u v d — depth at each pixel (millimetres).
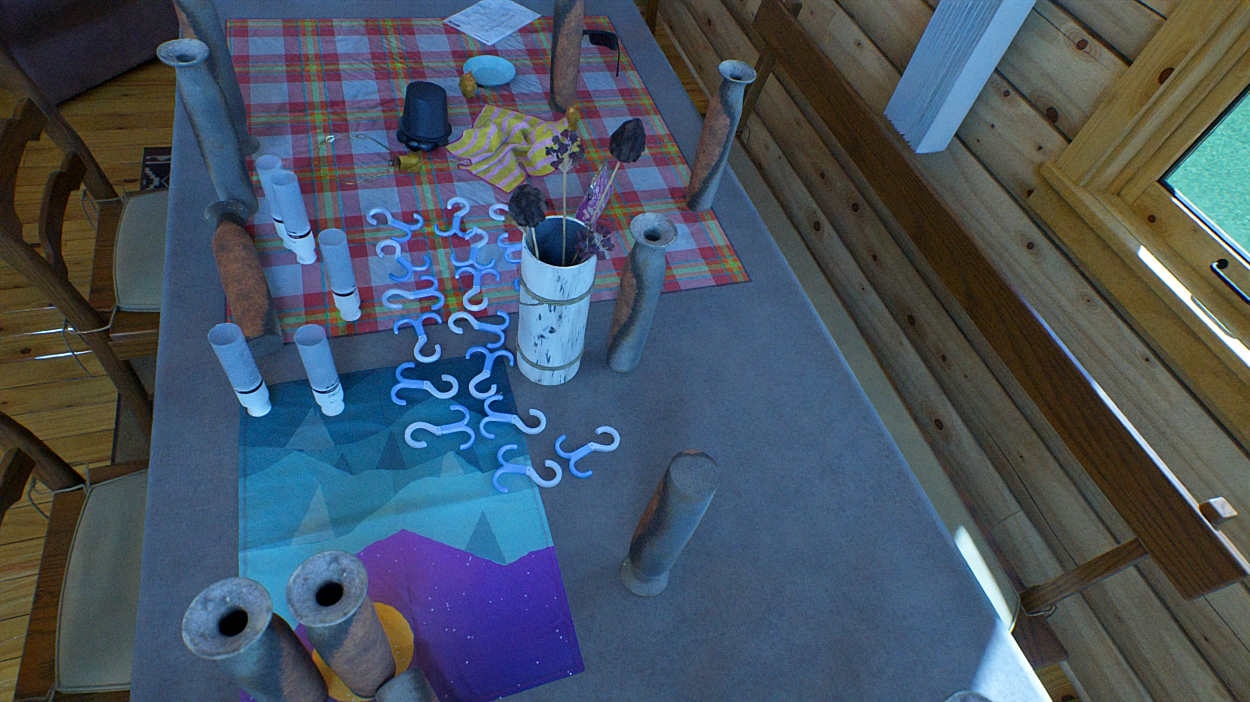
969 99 1676
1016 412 1798
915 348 2113
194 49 1057
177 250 1192
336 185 1348
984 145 1747
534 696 866
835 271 2394
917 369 2105
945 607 1012
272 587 898
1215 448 1364
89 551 1129
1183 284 1359
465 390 1114
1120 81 1392
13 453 1097
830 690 921
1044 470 1734
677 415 1145
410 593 917
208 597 603
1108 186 1510
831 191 2349
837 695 918
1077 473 1648
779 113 2572
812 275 1781
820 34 2279
